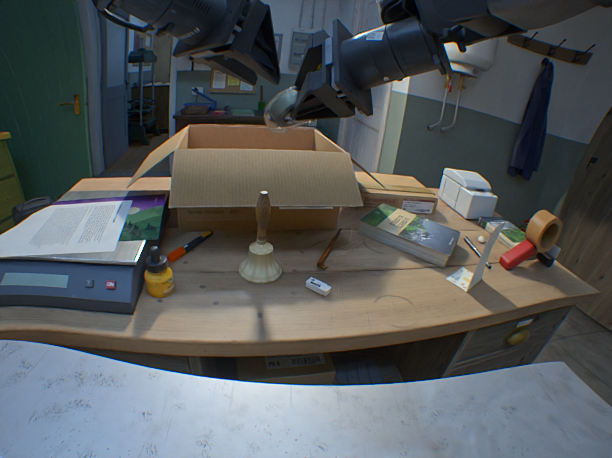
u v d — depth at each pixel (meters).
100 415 0.256
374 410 0.314
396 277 0.630
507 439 0.272
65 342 0.394
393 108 1.878
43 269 0.422
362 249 0.718
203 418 0.283
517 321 0.625
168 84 5.072
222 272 0.587
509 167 2.026
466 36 0.248
